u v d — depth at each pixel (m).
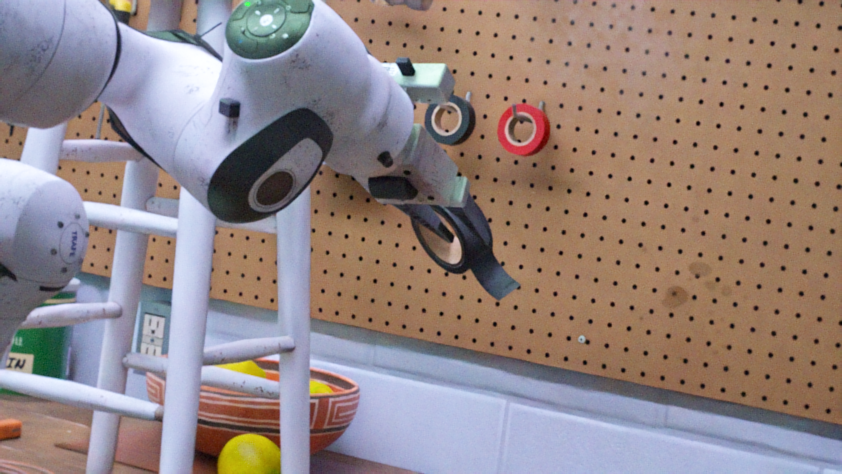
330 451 2.402
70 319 1.925
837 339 2.075
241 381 1.969
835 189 2.073
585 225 2.218
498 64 2.269
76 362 2.613
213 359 1.776
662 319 2.174
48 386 1.793
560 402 2.261
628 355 2.195
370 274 2.360
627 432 2.219
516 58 2.258
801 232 2.093
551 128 2.237
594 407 2.239
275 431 2.164
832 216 2.076
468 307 2.294
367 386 2.389
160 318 2.487
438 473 2.342
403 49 2.332
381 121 1.448
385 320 2.351
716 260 2.141
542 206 2.244
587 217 2.217
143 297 2.556
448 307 2.308
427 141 1.531
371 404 2.386
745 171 2.123
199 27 1.747
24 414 2.386
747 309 2.124
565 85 2.227
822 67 2.078
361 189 2.364
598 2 2.205
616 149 2.198
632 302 2.191
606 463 2.232
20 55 1.162
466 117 2.232
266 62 1.349
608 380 2.230
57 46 1.182
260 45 1.352
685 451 2.185
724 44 2.132
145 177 1.985
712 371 2.145
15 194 1.371
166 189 2.509
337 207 2.381
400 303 2.340
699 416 2.175
